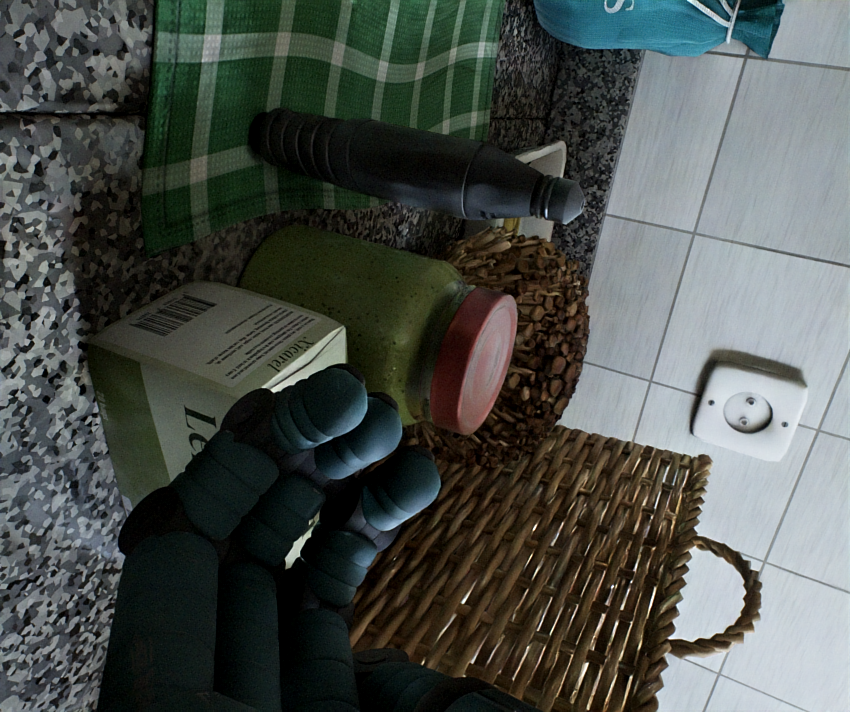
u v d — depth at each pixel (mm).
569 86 628
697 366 667
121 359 237
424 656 348
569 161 647
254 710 90
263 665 132
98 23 215
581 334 400
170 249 267
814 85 564
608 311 689
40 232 218
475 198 250
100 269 243
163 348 240
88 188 229
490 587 391
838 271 594
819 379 624
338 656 149
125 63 228
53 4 201
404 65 385
